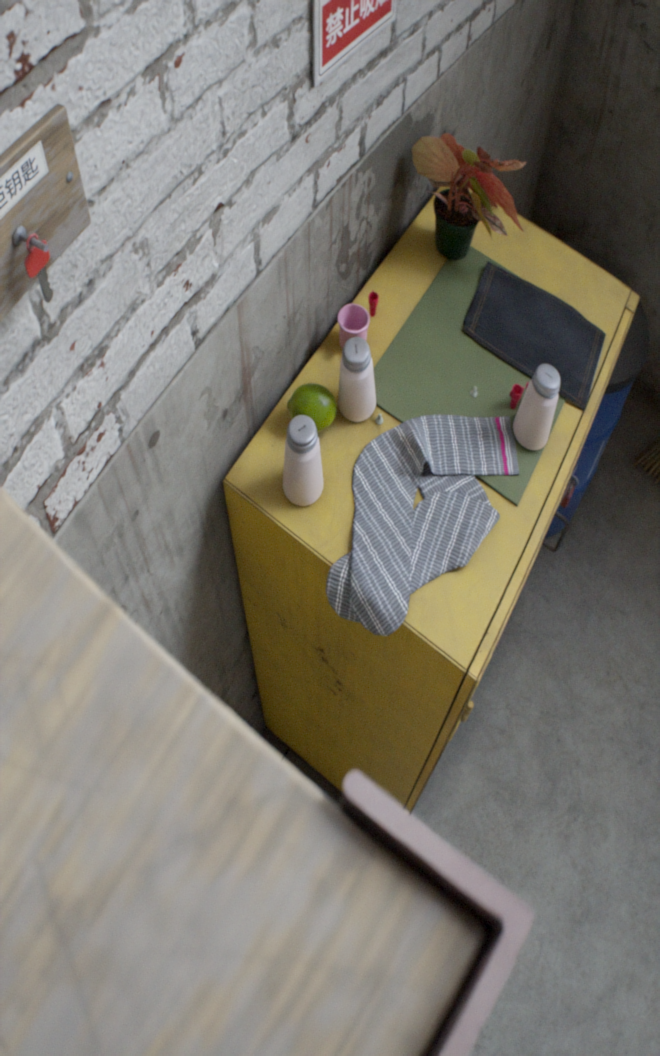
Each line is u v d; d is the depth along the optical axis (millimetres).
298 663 1268
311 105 784
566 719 1850
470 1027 100
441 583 912
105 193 564
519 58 1380
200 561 1063
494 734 1839
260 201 788
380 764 1343
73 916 112
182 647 1137
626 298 1133
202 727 127
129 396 732
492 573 917
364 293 1122
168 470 866
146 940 111
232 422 966
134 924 112
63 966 108
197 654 1209
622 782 1768
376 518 945
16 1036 102
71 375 632
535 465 982
